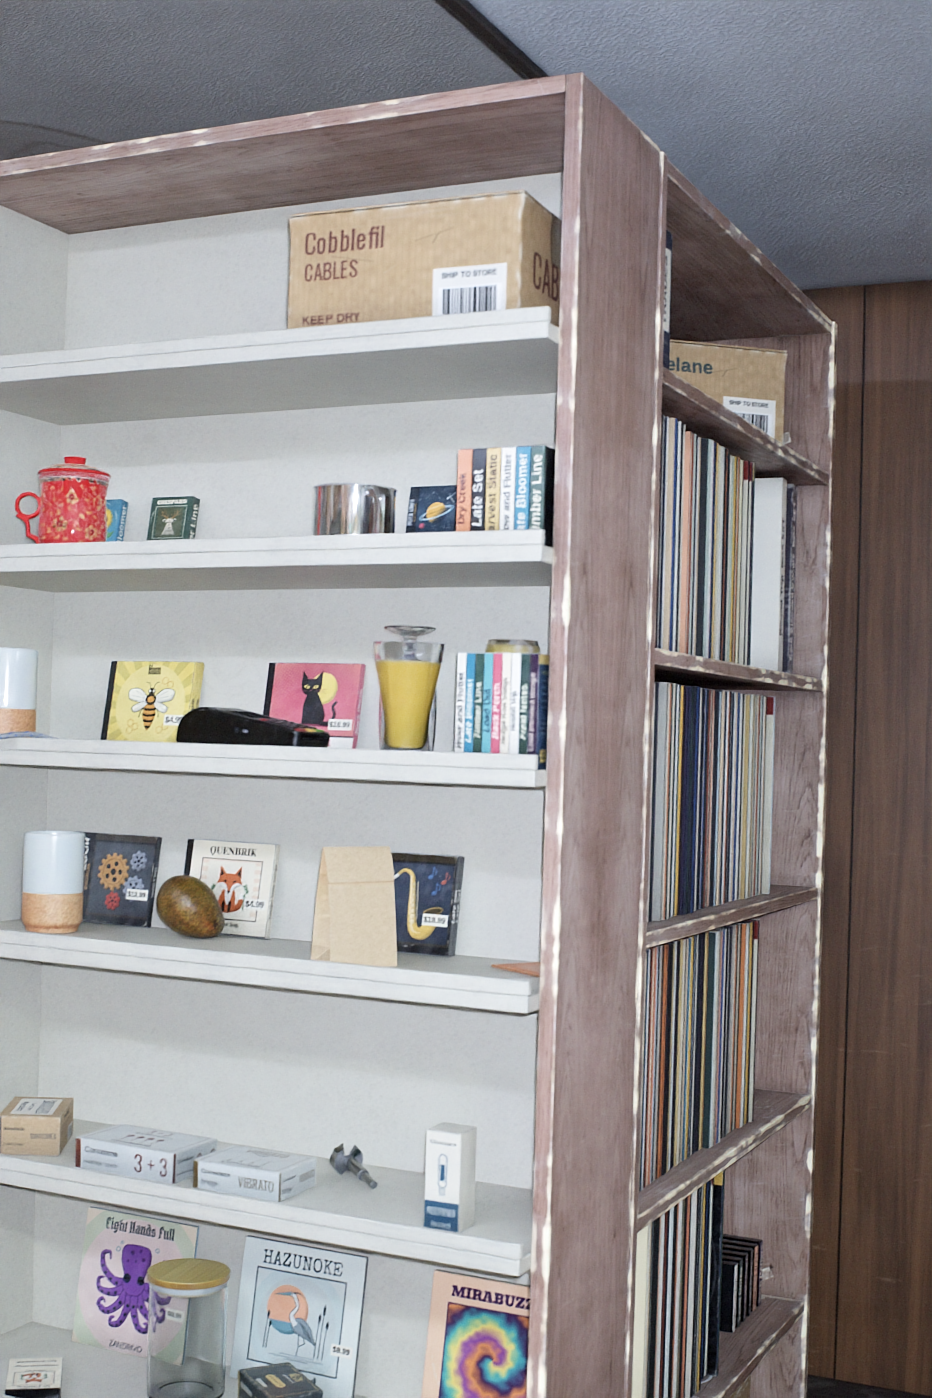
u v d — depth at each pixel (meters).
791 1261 2.895
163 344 2.051
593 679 1.921
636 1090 2.081
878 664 3.232
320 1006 2.249
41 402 2.288
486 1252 1.833
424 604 2.201
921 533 3.204
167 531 2.347
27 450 2.397
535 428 2.142
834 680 3.267
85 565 2.091
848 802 3.248
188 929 2.223
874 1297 3.196
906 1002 3.189
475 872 2.158
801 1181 2.892
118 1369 2.263
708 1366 2.526
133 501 2.404
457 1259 1.847
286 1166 2.045
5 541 2.360
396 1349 2.185
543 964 1.847
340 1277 2.210
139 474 2.401
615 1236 2.023
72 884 2.252
